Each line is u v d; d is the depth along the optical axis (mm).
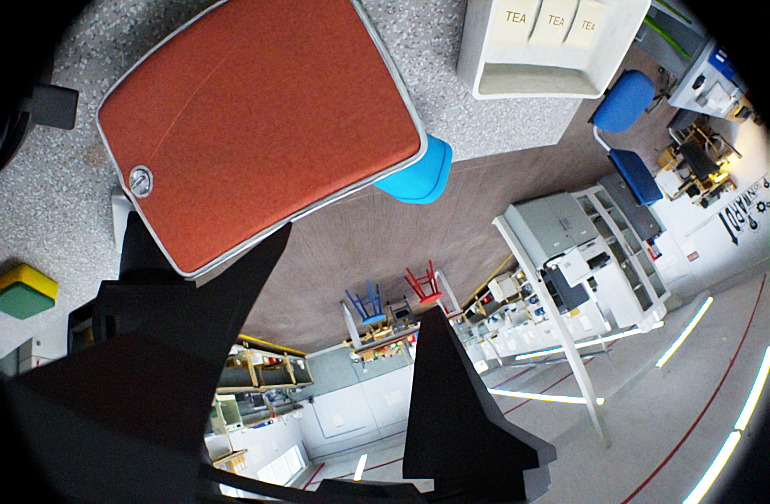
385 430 5632
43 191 97
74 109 60
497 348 8262
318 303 3225
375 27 81
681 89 436
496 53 163
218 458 2463
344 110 95
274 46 78
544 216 2484
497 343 8157
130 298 121
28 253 119
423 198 220
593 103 1406
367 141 102
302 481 4277
